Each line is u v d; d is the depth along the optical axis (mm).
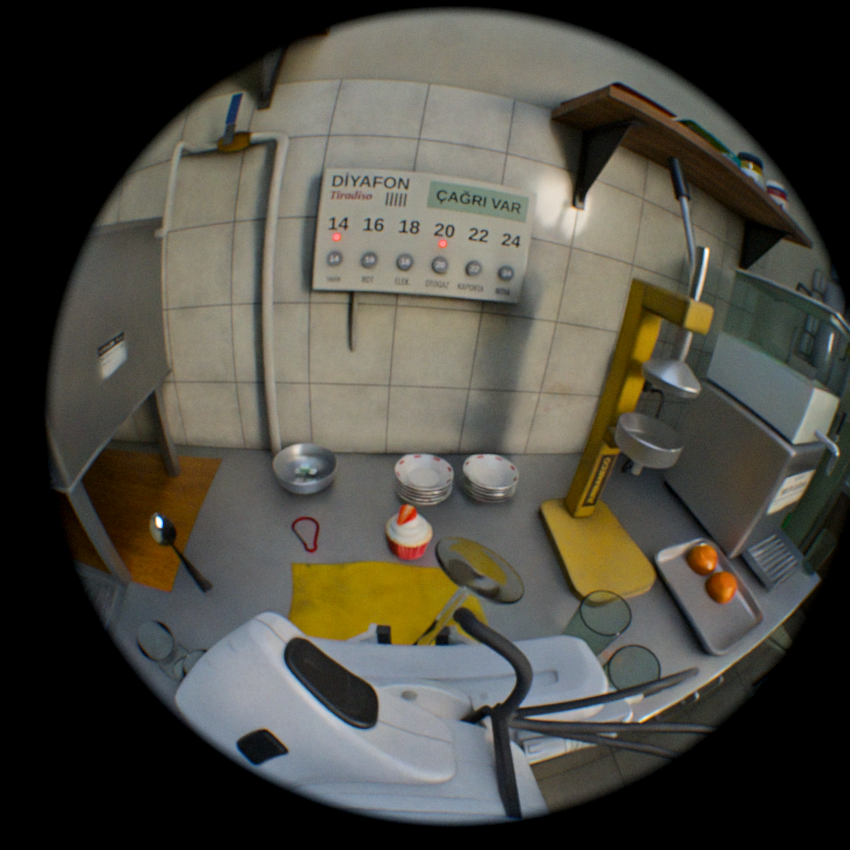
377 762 56
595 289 667
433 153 496
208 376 599
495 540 585
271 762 54
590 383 771
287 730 59
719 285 707
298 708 62
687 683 329
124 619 278
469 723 97
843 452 1099
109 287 281
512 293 598
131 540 399
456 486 697
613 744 80
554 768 746
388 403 705
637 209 592
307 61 351
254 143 415
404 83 415
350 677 84
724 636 388
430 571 511
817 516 1245
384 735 66
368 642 201
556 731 86
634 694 87
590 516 637
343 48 352
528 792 58
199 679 65
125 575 326
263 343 562
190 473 582
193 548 441
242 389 629
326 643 172
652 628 430
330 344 628
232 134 351
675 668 358
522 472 764
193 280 506
